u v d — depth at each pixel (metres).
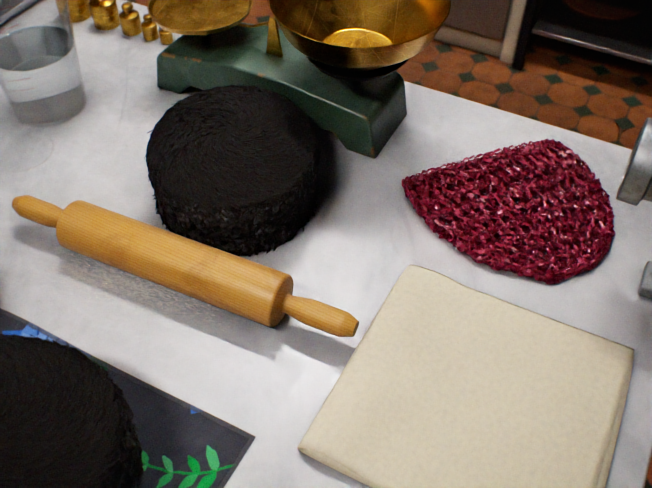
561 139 0.921
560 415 0.643
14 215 0.822
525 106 2.394
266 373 0.680
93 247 0.738
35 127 0.933
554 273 0.751
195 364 0.687
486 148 0.908
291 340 0.706
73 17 1.106
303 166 0.770
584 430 0.631
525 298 0.743
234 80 0.912
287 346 0.701
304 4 0.869
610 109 2.387
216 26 0.893
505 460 0.615
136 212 0.826
